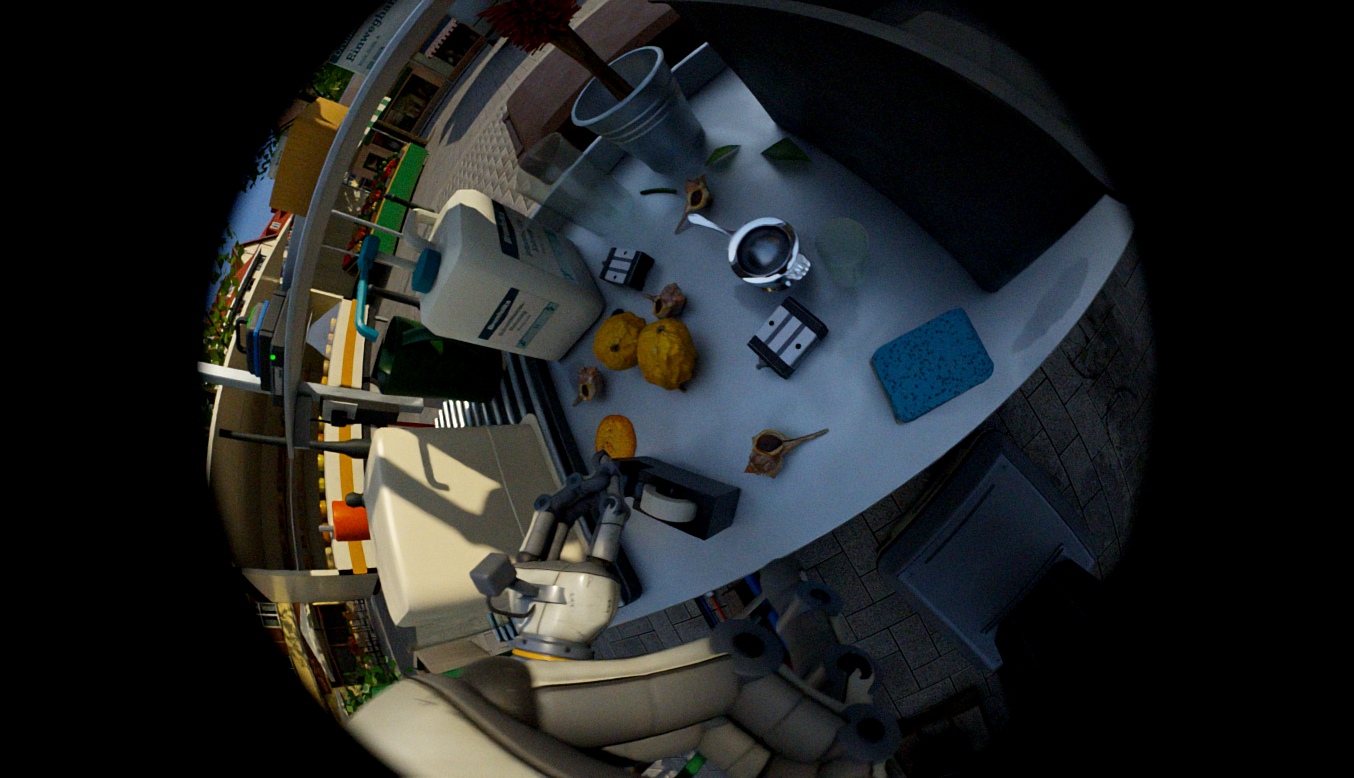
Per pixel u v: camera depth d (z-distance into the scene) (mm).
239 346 231
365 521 1944
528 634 179
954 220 197
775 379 336
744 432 345
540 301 389
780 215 353
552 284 389
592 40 463
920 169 185
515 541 334
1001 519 527
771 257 331
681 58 473
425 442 325
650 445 403
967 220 178
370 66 133
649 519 390
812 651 76
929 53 76
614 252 445
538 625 182
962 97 89
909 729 584
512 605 206
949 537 590
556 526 271
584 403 470
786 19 136
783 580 110
